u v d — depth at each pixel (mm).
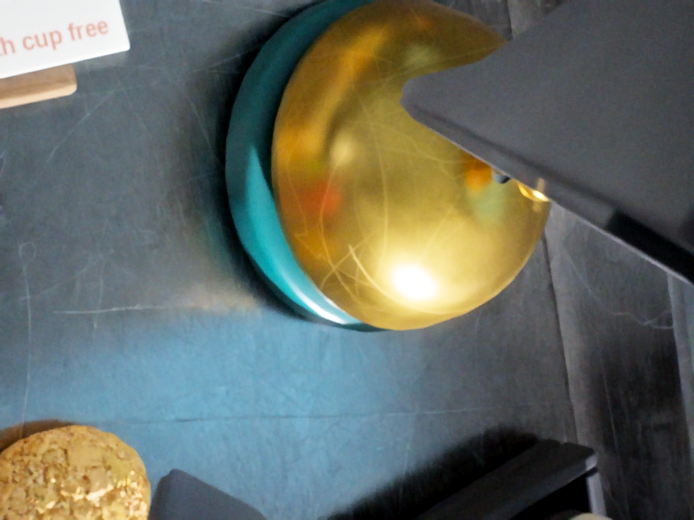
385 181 237
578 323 331
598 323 325
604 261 316
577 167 53
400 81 238
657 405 318
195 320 259
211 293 261
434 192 239
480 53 250
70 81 227
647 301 309
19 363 233
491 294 266
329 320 269
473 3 306
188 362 258
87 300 241
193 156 255
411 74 239
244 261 266
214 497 124
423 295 251
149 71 246
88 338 242
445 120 87
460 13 259
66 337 239
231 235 263
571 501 330
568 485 329
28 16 204
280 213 247
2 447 232
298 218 244
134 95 245
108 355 245
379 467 298
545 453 328
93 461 231
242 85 257
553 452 325
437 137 238
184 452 259
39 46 206
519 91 71
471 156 241
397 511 303
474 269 252
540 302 333
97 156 240
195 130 255
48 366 237
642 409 323
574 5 69
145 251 249
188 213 255
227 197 262
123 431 249
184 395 258
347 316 270
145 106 247
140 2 244
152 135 248
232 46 259
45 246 234
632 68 54
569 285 329
